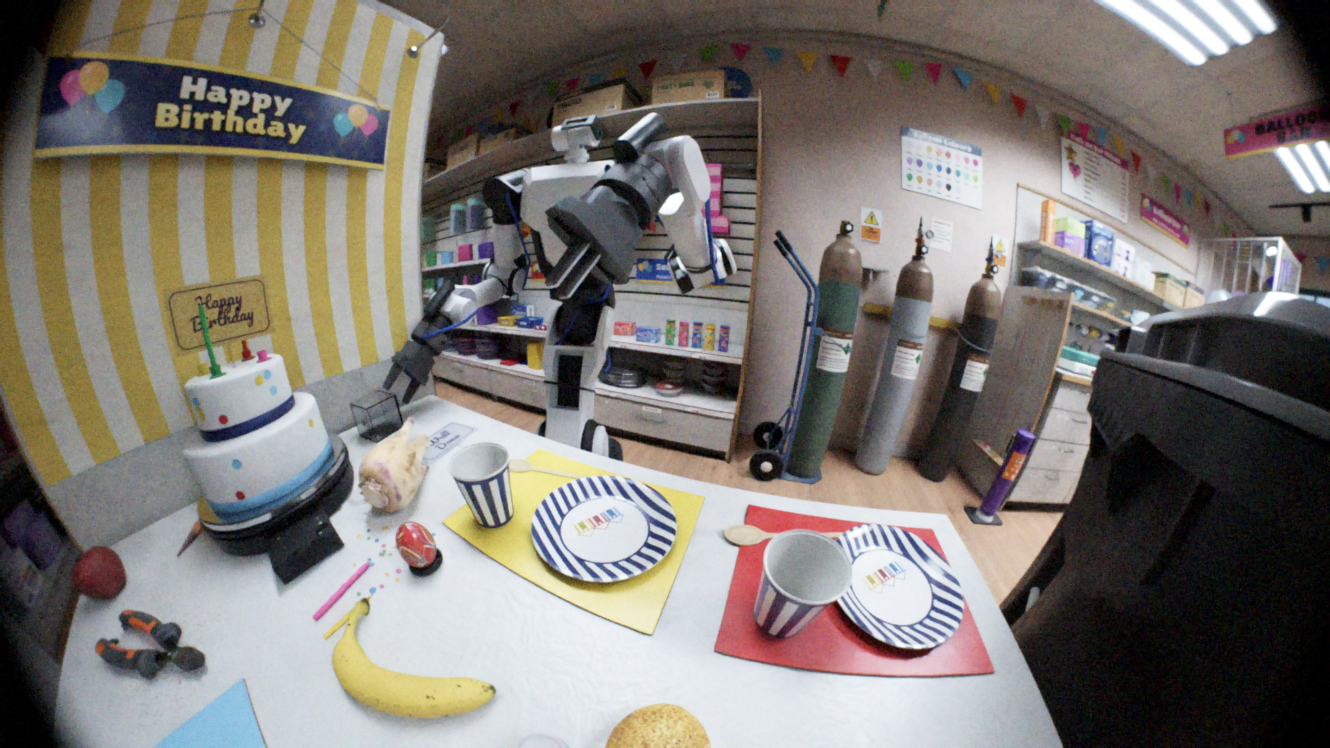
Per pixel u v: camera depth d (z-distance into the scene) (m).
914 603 0.204
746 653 0.190
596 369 0.792
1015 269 1.129
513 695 0.139
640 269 1.998
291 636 0.092
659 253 1.931
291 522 0.175
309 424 0.235
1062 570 0.199
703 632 0.216
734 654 0.190
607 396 1.888
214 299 0.120
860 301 1.617
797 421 1.491
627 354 2.218
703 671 0.179
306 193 0.277
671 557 0.302
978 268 1.253
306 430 0.228
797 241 1.650
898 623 0.189
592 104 1.459
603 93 1.416
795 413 1.476
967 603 0.184
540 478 0.415
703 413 1.702
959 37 0.691
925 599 0.205
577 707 0.141
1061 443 0.820
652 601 0.245
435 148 2.343
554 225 0.292
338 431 0.425
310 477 0.222
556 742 0.104
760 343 1.908
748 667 0.180
